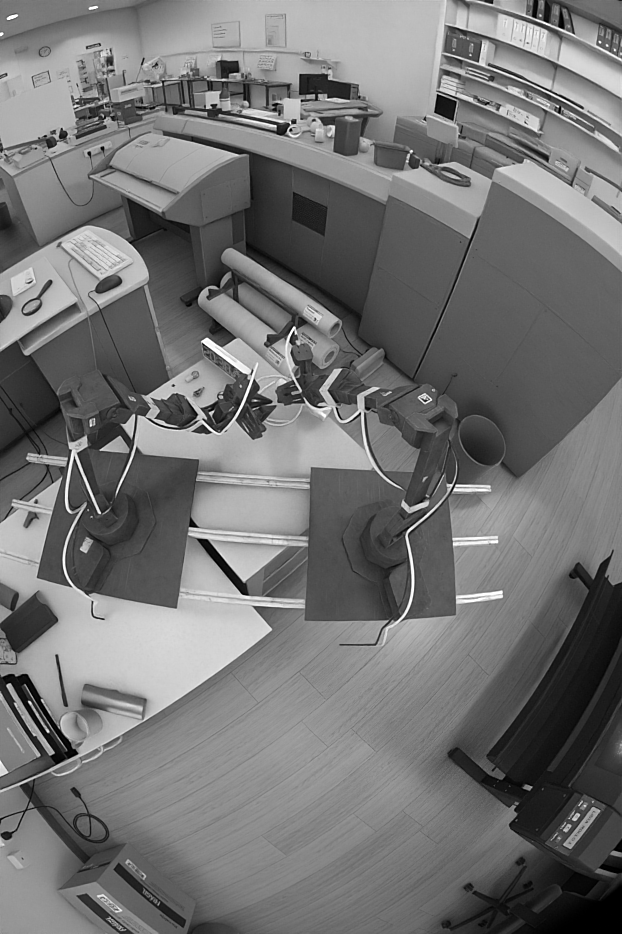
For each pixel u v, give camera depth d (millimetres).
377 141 1619
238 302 2379
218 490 964
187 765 1169
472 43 1986
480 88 2563
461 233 1315
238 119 2228
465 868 621
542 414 1434
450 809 897
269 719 1288
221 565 1313
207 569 906
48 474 1945
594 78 1255
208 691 1366
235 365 1088
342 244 2111
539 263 1074
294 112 2206
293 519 916
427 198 1339
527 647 1300
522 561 1548
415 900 555
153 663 779
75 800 1014
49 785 1042
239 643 805
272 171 2135
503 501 1738
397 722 1222
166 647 802
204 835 953
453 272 1479
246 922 591
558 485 1747
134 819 987
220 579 891
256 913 635
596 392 1104
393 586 737
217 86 5751
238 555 874
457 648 1372
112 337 1442
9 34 3655
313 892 710
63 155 2765
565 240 913
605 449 1836
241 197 2093
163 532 882
